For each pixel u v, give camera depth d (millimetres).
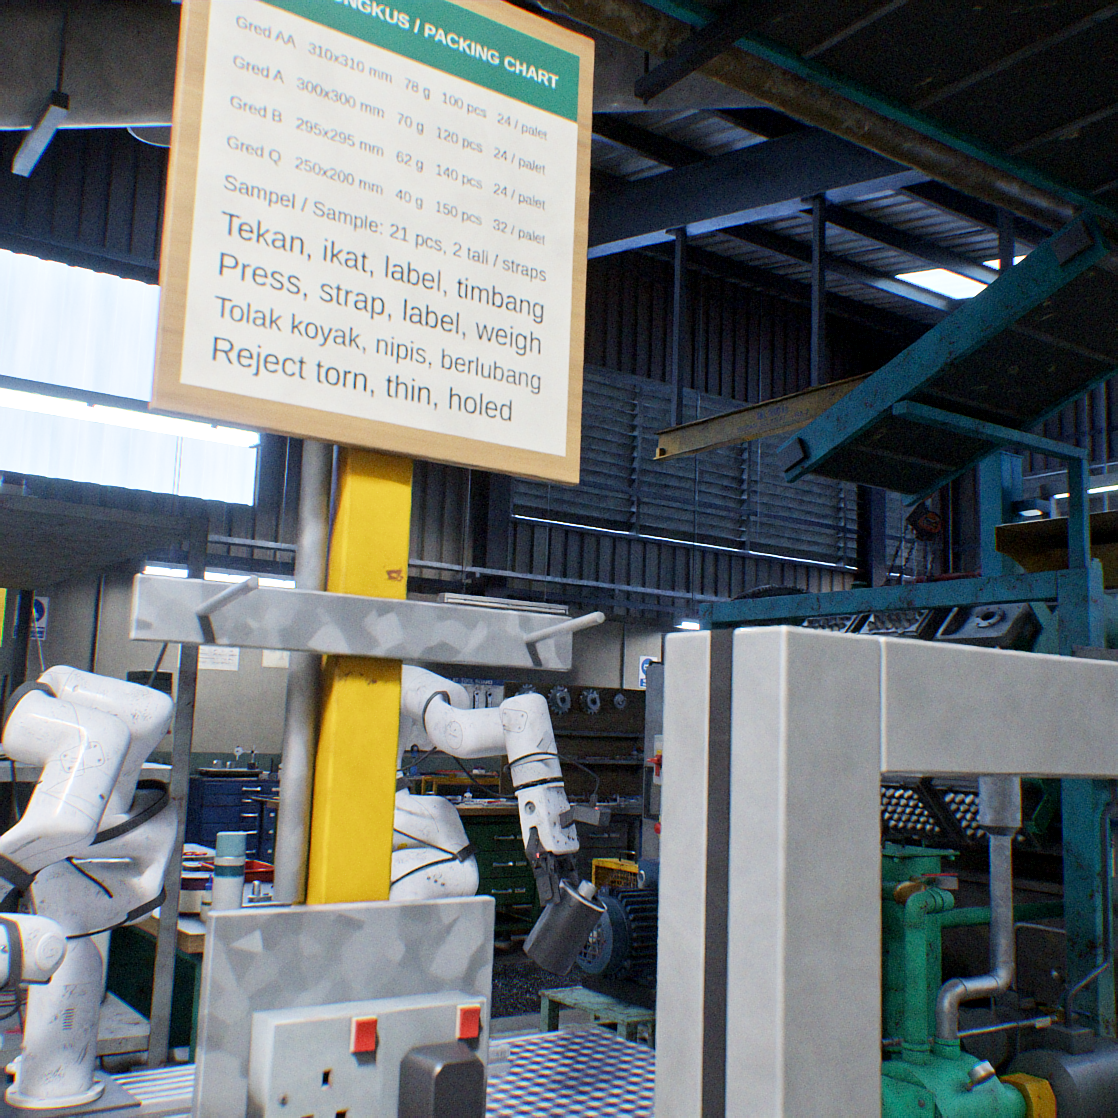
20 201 8917
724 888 592
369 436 819
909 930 3383
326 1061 721
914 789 5050
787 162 8132
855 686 603
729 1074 576
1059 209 3632
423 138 865
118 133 9347
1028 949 5736
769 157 8285
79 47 3031
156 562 8503
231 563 9406
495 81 905
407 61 863
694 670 628
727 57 2882
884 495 13696
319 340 804
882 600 5011
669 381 12336
